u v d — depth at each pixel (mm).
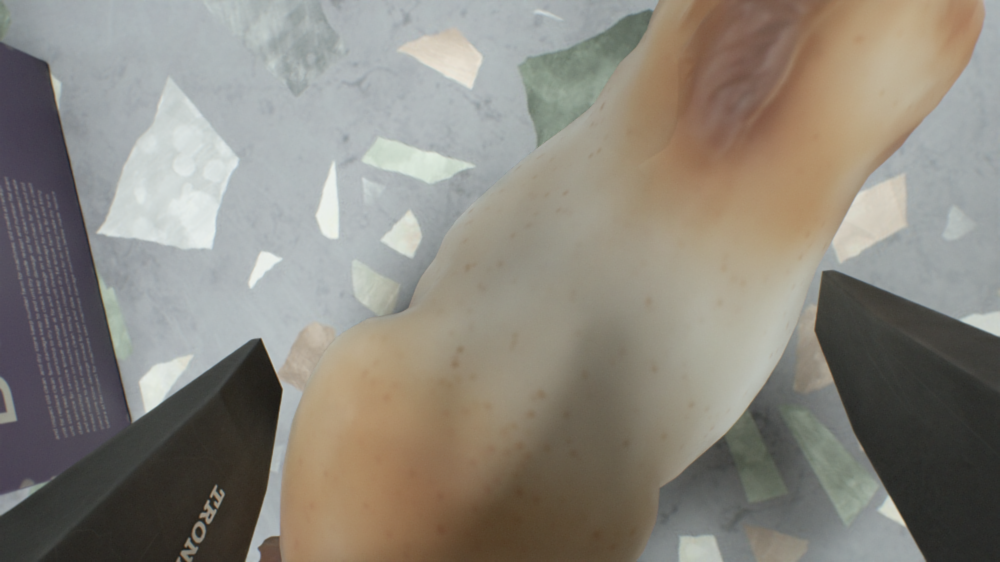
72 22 234
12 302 195
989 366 66
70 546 63
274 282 220
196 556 80
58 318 210
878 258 188
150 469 73
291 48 219
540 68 205
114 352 230
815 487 190
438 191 210
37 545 62
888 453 81
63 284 215
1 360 187
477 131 208
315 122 218
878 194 188
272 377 101
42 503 68
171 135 227
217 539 84
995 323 183
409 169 212
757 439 193
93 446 209
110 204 231
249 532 91
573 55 203
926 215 186
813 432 190
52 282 211
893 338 75
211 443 84
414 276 211
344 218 216
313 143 218
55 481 71
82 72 233
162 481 75
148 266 228
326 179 217
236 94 223
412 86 212
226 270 223
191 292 225
